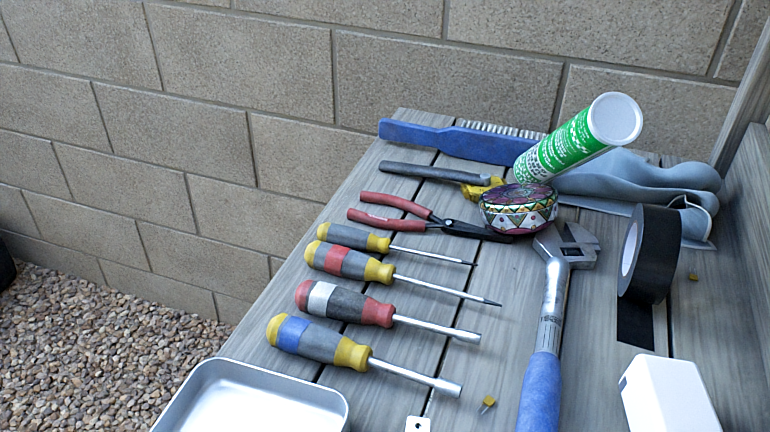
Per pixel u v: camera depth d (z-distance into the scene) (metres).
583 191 0.724
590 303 0.586
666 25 0.819
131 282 1.719
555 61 0.906
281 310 0.573
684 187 0.694
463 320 0.565
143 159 1.378
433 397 0.495
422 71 0.991
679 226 0.535
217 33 1.096
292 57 1.068
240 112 1.188
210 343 1.609
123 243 1.614
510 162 0.781
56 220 1.666
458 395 0.477
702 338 0.551
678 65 0.844
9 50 1.325
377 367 0.501
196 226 1.462
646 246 0.531
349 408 0.450
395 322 0.562
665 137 0.910
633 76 0.874
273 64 1.092
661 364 0.463
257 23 1.052
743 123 0.721
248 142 1.228
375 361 0.502
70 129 1.410
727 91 0.840
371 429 0.470
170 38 1.142
